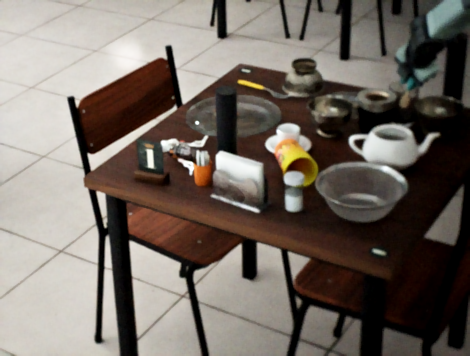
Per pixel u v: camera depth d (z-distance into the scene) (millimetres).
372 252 2050
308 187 2304
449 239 3368
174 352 2953
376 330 2129
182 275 3281
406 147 2301
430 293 2386
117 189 2376
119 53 5090
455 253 2099
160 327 3064
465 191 2634
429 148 2425
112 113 2763
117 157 2509
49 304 3214
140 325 3081
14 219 3705
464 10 2056
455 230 3414
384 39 4769
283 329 3009
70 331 3081
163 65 2900
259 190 2215
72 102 2641
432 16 2146
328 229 2140
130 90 2807
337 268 2507
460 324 2824
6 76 4935
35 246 3529
